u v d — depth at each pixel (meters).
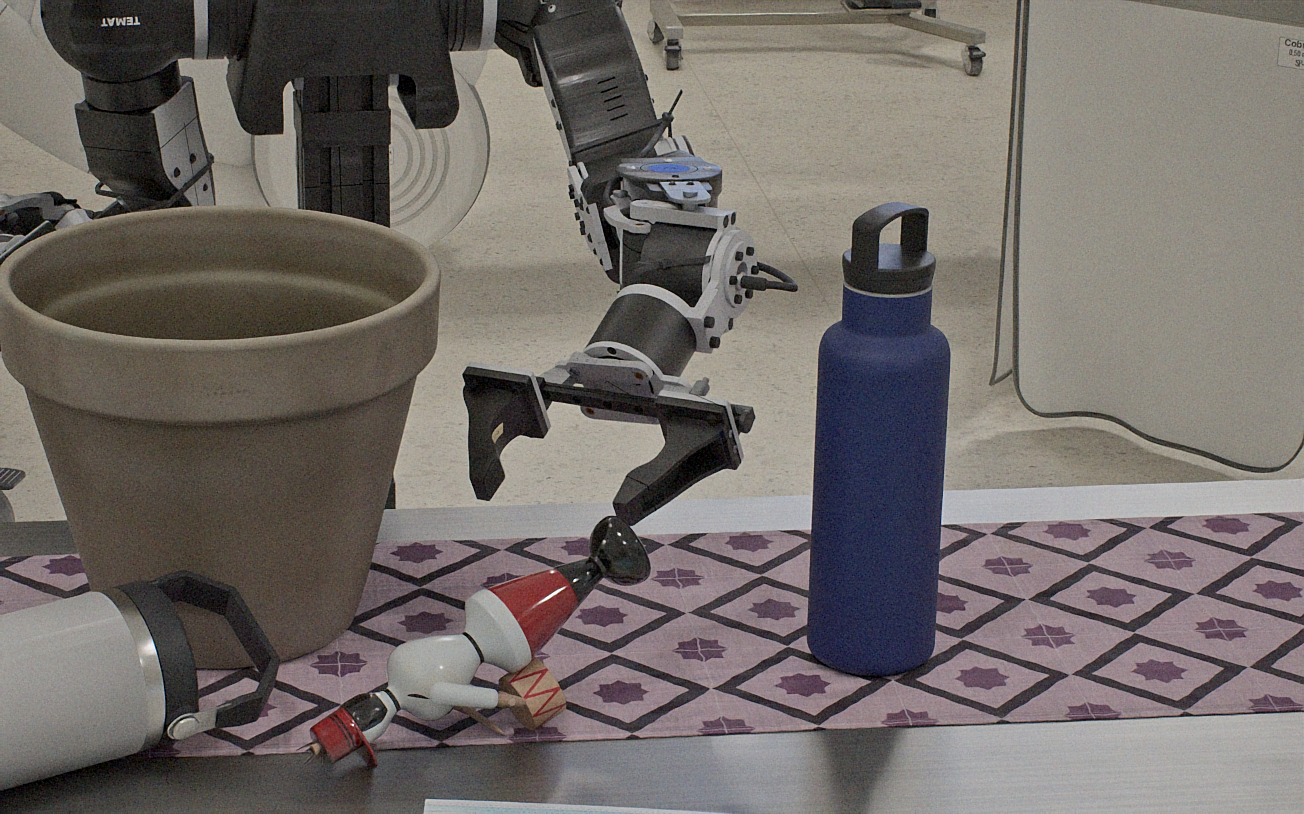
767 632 1.796
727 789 1.613
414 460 4.529
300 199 2.212
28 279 1.754
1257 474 4.522
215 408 1.626
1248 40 4.327
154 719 1.601
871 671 1.732
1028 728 1.686
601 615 1.815
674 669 1.748
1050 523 1.959
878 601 1.717
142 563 1.699
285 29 2.102
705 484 4.455
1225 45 4.348
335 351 1.638
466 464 4.516
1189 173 4.427
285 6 2.096
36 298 1.765
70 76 5.050
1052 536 1.939
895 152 6.142
